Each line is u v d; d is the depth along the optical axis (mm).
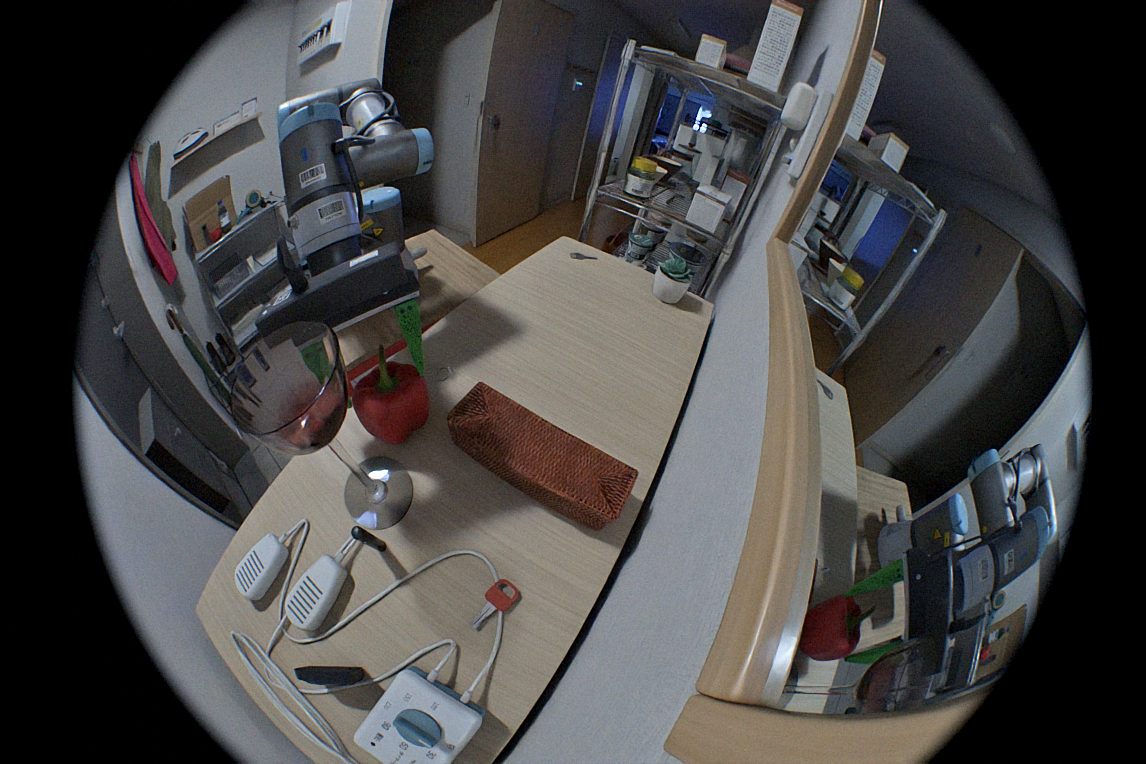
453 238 2350
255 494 869
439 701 142
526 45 1270
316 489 251
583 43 1667
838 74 168
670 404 420
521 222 2651
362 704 133
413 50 1287
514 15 986
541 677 200
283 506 225
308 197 158
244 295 1308
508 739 151
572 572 269
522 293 505
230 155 645
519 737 169
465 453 323
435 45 1241
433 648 194
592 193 641
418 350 283
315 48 438
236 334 1177
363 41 545
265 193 1090
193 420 605
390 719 115
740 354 293
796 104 229
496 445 282
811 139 248
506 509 296
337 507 249
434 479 297
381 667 167
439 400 355
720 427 249
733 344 343
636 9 1479
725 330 433
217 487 497
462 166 1987
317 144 141
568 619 240
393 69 1445
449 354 399
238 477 868
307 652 144
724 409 262
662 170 707
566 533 293
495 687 185
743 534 125
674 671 97
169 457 287
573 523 300
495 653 205
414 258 596
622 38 1878
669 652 113
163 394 415
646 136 3909
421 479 293
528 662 207
